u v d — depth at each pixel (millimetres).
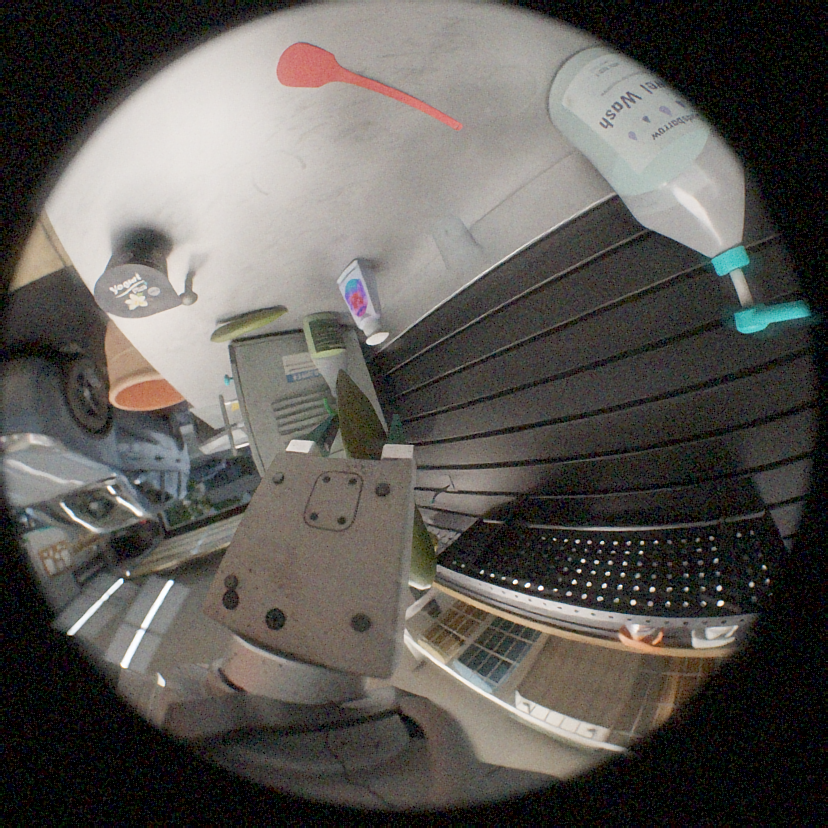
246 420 440
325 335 518
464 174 232
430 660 755
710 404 154
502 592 286
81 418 621
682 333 179
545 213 259
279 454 114
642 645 140
